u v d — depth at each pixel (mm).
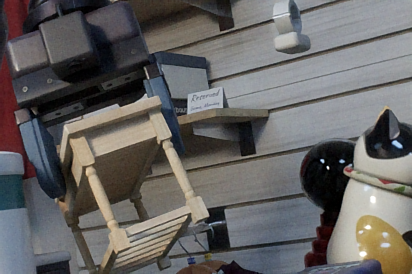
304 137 1797
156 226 509
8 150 1821
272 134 1840
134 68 561
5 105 1847
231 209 1900
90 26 569
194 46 1952
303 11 1809
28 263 523
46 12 569
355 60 1731
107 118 519
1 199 511
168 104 550
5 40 947
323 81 1772
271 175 1842
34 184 2082
